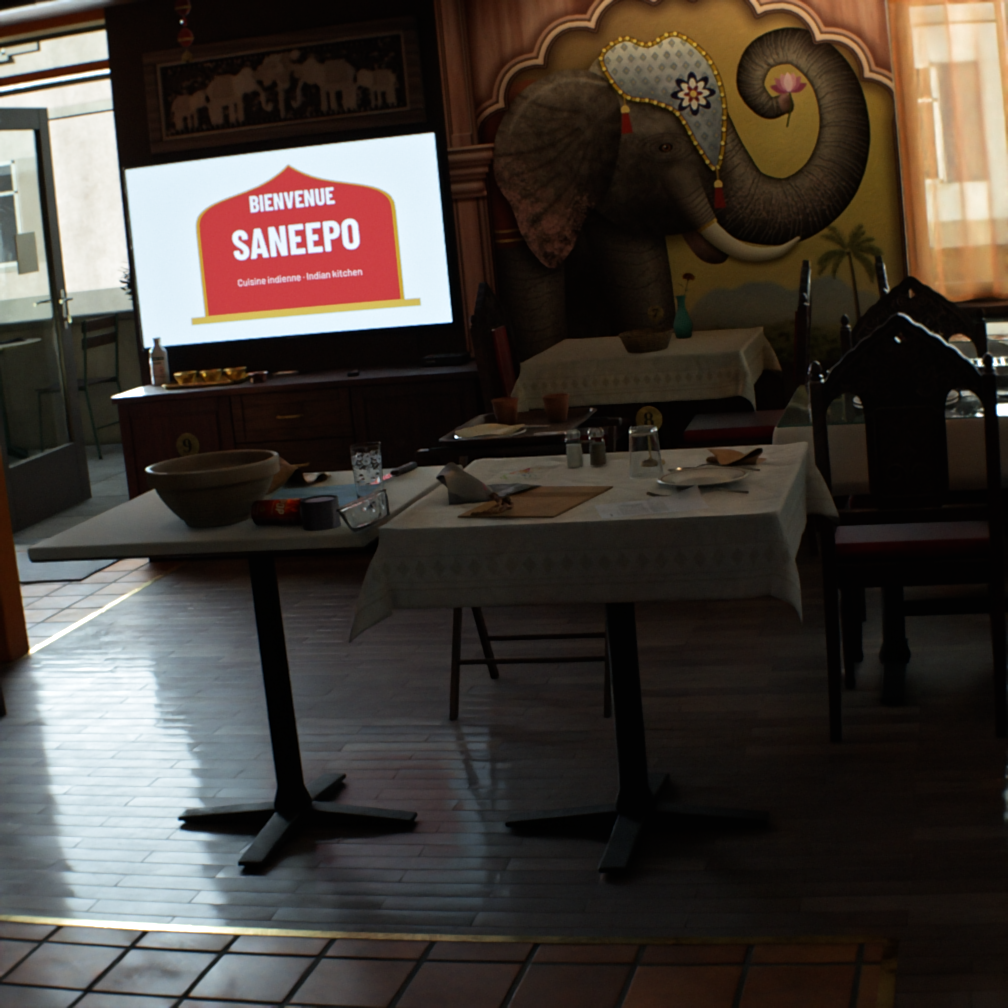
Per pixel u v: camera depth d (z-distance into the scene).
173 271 7.248
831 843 3.629
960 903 3.255
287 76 6.988
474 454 4.567
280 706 3.980
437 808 4.077
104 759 4.651
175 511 3.687
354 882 3.674
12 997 3.208
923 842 3.574
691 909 3.378
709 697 4.721
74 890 3.736
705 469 3.717
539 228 6.913
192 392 6.935
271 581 3.932
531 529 3.364
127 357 10.933
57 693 5.345
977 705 4.410
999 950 3.034
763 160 6.650
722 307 6.810
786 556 3.236
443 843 3.854
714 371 6.011
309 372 7.180
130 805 4.268
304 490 4.024
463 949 3.297
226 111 7.083
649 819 3.816
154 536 3.646
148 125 7.202
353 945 3.357
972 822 3.647
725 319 6.818
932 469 4.071
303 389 6.823
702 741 4.369
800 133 6.594
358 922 3.464
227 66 7.052
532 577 3.390
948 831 3.615
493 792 4.151
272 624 3.946
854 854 3.557
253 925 3.488
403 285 7.030
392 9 6.859
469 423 4.833
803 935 3.204
